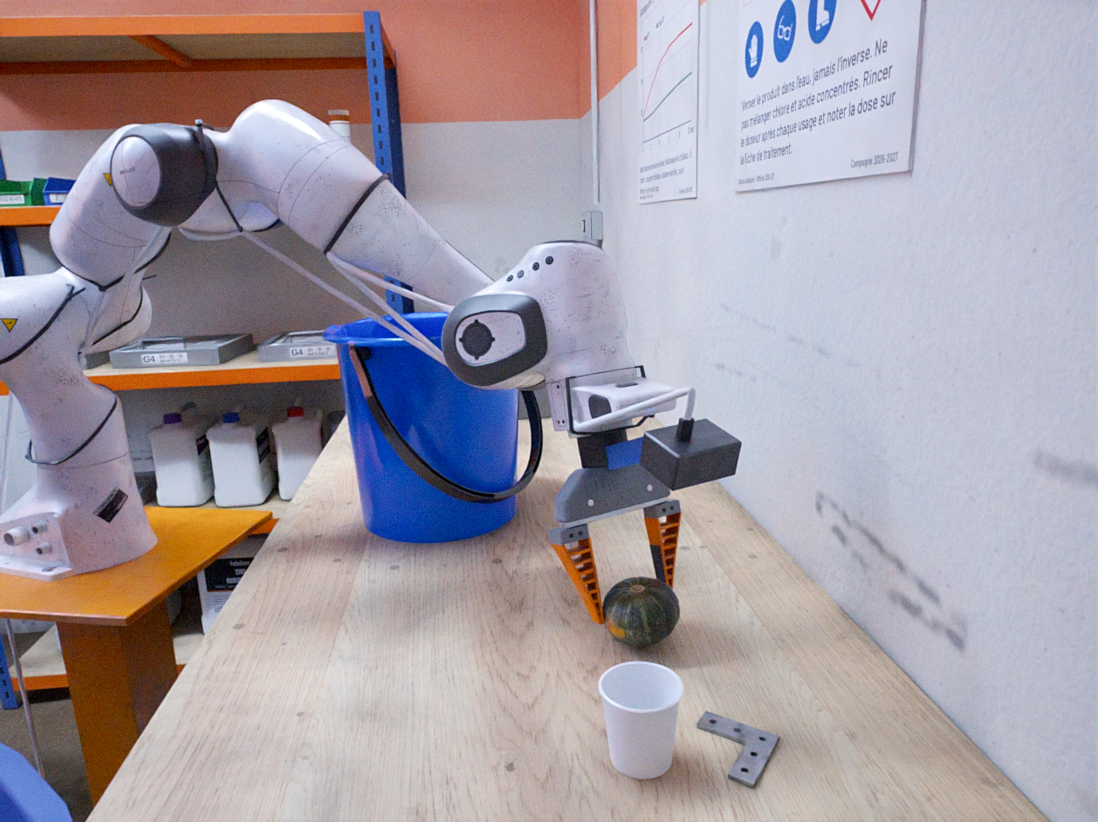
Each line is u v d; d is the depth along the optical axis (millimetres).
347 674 689
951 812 509
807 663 682
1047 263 482
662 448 590
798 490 881
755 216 967
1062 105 463
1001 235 523
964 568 583
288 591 852
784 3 838
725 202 1075
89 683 1073
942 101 579
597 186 2062
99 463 1010
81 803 1786
